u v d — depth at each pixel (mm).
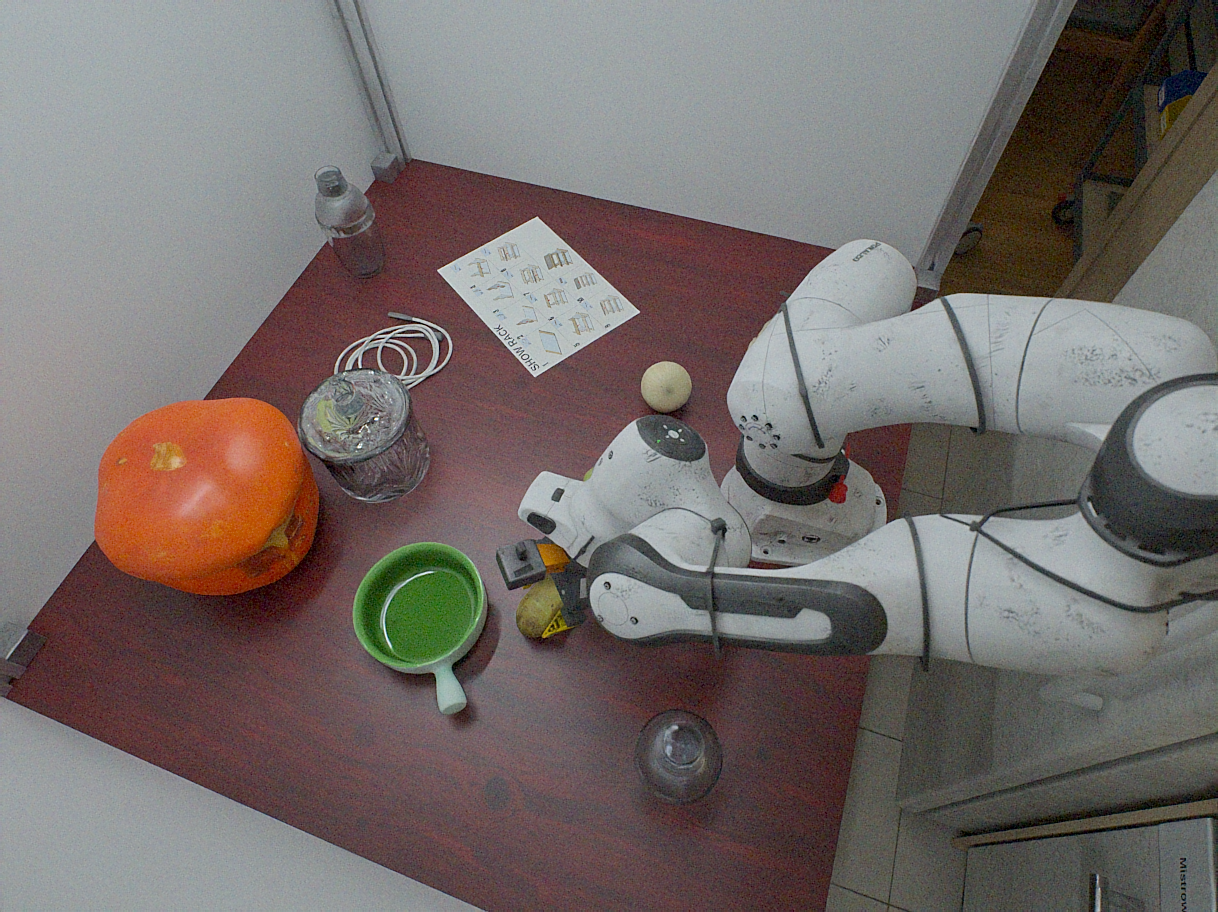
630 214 1293
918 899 1481
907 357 589
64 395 890
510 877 769
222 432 828
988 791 1186
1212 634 700
